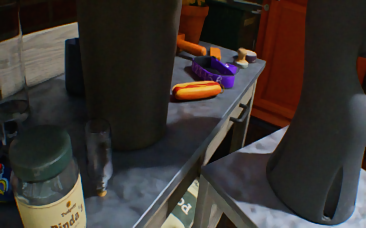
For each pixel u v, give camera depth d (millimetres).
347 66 391
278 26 2250
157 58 401
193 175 602
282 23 2222
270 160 584
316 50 421
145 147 475
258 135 2330
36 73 609
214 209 1252
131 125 432
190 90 644
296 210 477
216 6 1318
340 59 390
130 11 335
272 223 454
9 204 307
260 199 505
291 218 468
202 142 516
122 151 455
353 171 442
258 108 2581
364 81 1943
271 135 723
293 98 2375
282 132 746
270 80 2440
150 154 460
